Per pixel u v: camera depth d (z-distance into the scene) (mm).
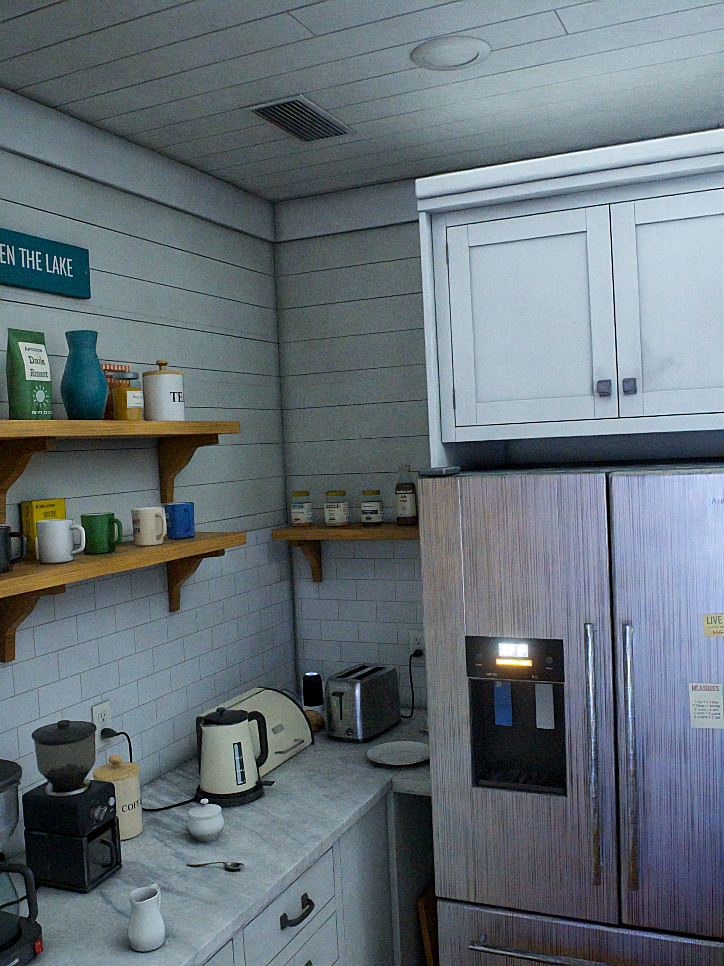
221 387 2979
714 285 2117
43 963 1637
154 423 2266
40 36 1871
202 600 2833
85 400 2163
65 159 2308
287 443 3333
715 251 2111
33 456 2214
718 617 1947
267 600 3191
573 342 2261
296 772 2594
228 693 2949
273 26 1893
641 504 2004
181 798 2432
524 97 2366
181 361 2782
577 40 2027
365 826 2430
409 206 3066
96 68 2049
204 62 2054
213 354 2941
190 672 2764
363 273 3172
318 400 3271
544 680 2116
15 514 2156
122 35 1893
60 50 1944
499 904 2194
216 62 2063
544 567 2103
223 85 2193
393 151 2768
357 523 3212
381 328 3155
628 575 2024
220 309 2985
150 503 2627
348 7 1826
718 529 1940
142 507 2593
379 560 3199
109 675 2430
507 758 2274
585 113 2503
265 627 3173
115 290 2508
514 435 2329
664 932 2044
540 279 2286
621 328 2203
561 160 2170
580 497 2059
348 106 2376
